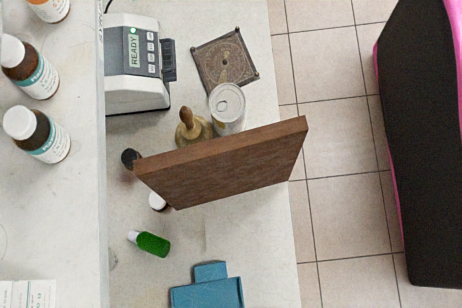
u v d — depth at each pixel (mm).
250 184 853
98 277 543
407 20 1496
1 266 550
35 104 596
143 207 923
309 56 1951
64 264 548
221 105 853
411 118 1530
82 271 545
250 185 862
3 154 582
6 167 578
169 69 885
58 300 539
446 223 1329
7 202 568
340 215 1795
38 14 597
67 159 577
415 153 1521
